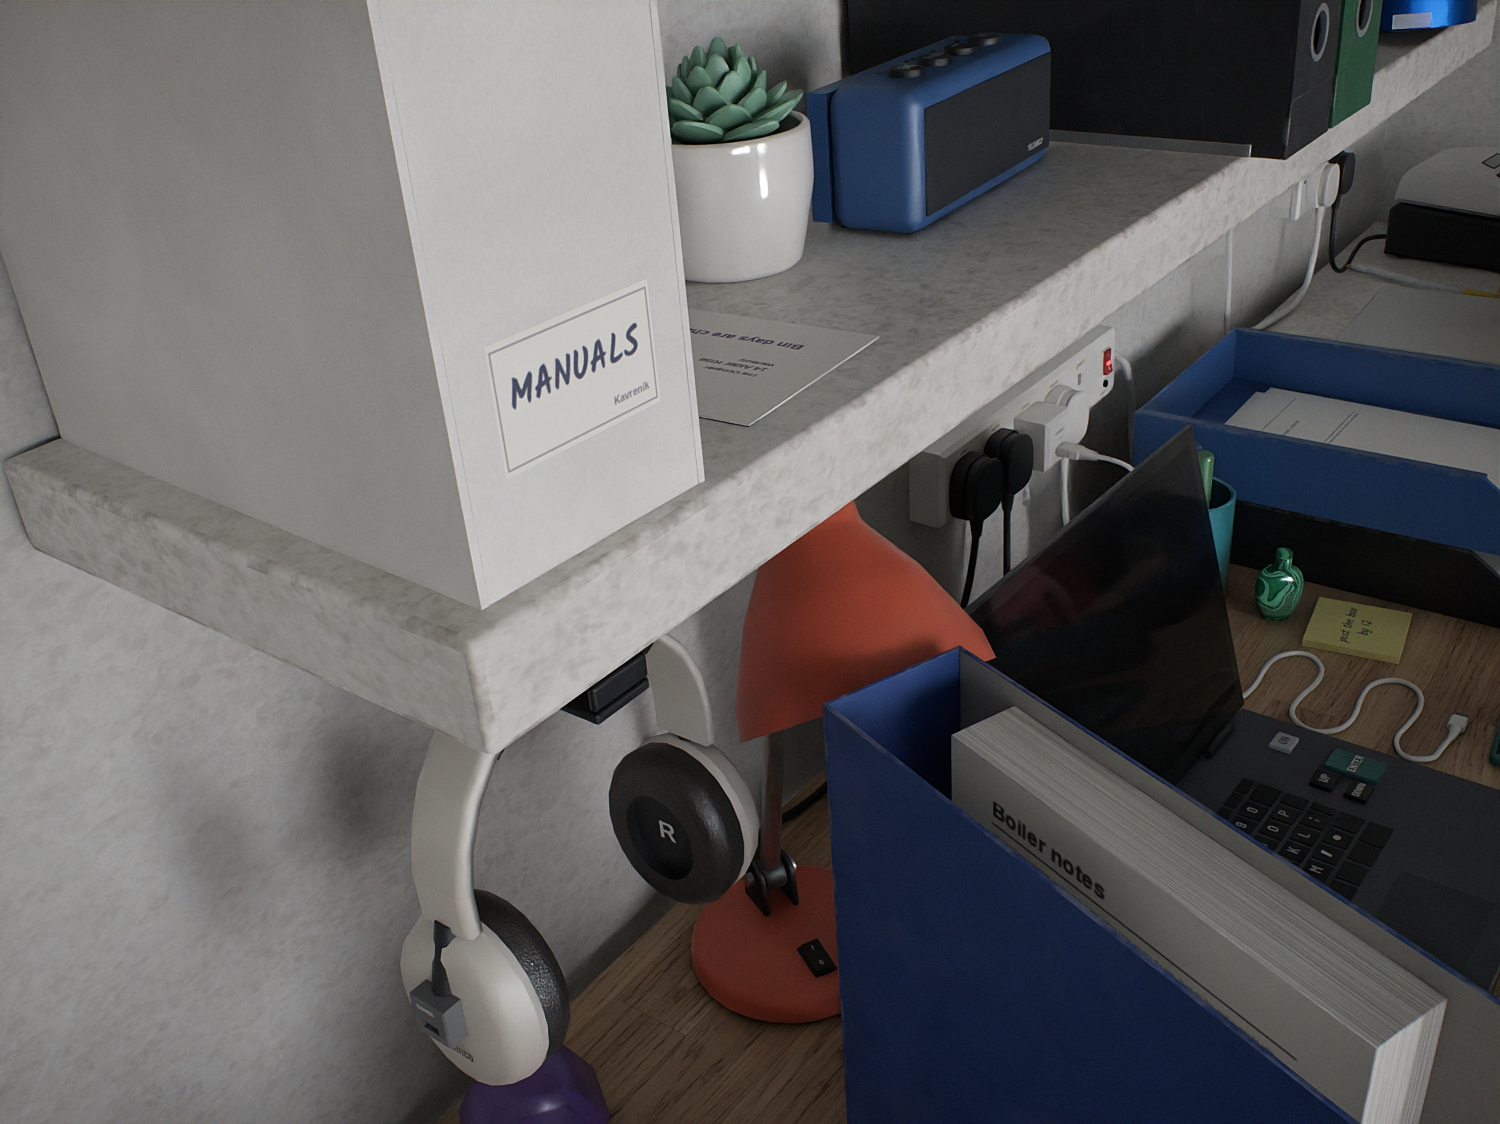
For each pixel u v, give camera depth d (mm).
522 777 848
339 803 737
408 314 378
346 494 438
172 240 441
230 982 707
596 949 950
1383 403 1421
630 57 407
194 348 461
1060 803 555
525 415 410
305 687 701
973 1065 594
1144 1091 490
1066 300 657
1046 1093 549
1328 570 1261
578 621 434
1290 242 1777
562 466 428
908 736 643
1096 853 536
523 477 416
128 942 653
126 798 634
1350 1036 448
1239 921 492
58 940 623
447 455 394
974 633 676
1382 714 1099
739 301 644
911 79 696
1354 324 1557
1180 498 1006
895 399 554
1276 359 1469
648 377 447
